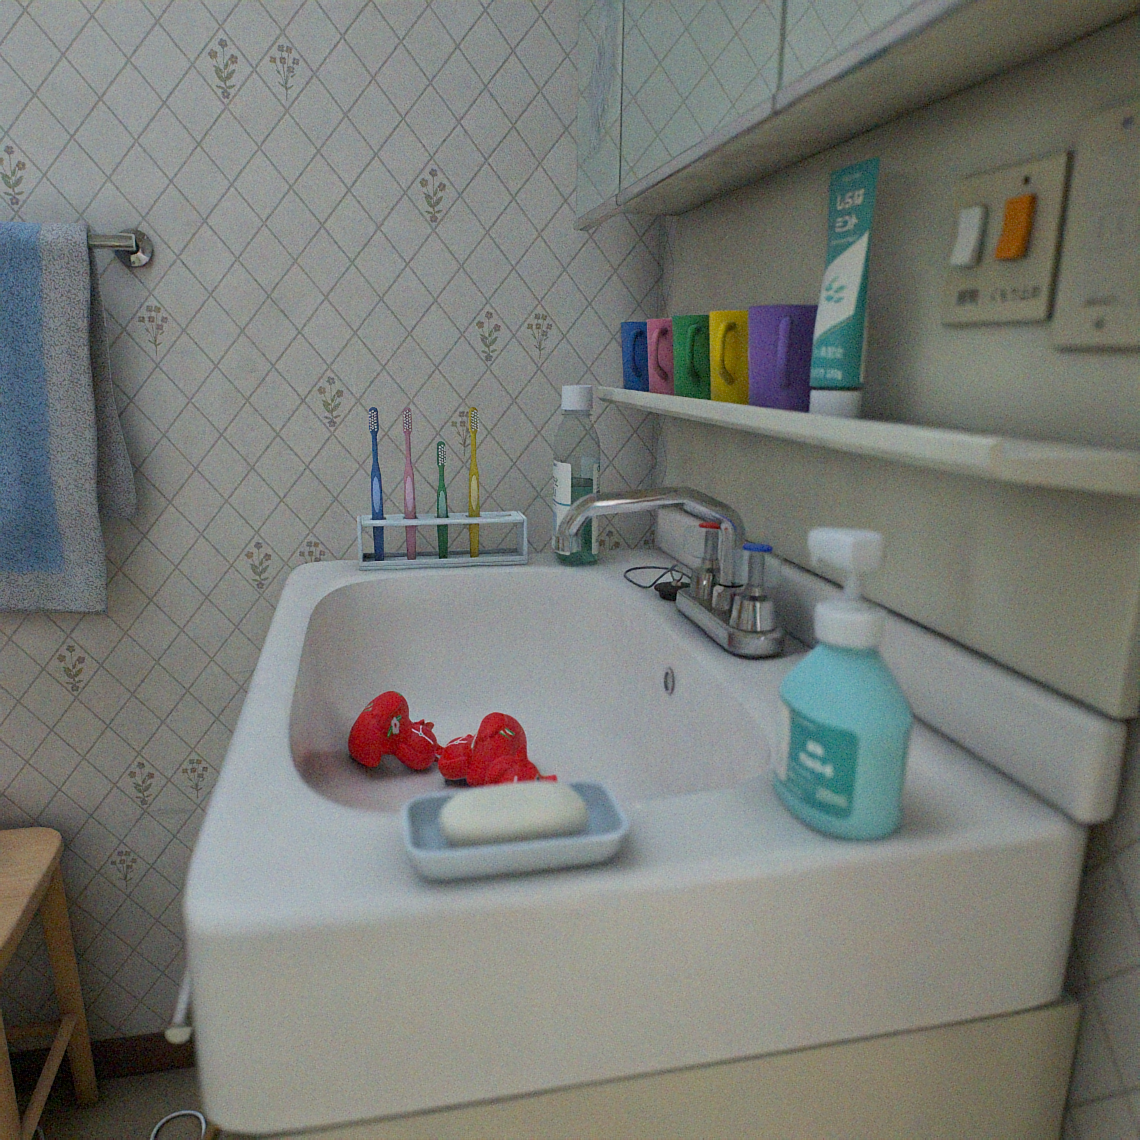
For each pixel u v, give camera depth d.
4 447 1.017
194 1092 1.277
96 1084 1.259
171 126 1.047
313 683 0.835
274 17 1.044
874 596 0.702
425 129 1.106
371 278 1.132
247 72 1.051
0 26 0.990
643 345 1.053
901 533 0.663
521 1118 0.459
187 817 1.241
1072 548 0.502
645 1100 0.473
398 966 0.419
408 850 0.427
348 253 1.120
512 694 1.068
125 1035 1.295
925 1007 0.496
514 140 1.131
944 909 0.482
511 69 1.112
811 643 0.782
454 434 1.199
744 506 0.939
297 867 0.445
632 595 0.964
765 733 0.619
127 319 1.084
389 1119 0.442
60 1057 1.138
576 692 1.062
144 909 1.258
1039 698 0.518
